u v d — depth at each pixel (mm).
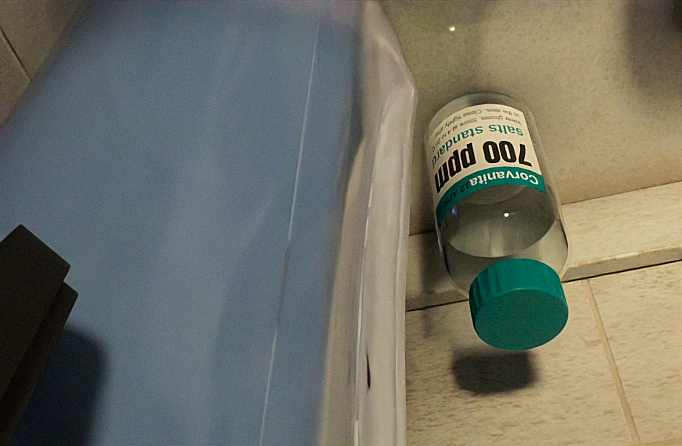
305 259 100
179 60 123
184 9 136
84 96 118
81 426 73
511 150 404
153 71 121
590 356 433
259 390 83
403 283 134
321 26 145
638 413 403
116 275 88
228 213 99
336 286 103
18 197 101
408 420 433
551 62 436
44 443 72
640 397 409
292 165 112
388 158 157
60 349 80
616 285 462
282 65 129
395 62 170
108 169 102
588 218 485
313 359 90
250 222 100
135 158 104
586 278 471
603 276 469
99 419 74
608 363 428
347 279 117
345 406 103
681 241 455
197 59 124
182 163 104
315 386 88
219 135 110
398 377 118
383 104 169
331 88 132
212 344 84
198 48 126
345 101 133
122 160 104
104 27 137
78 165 104
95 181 101
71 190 100
